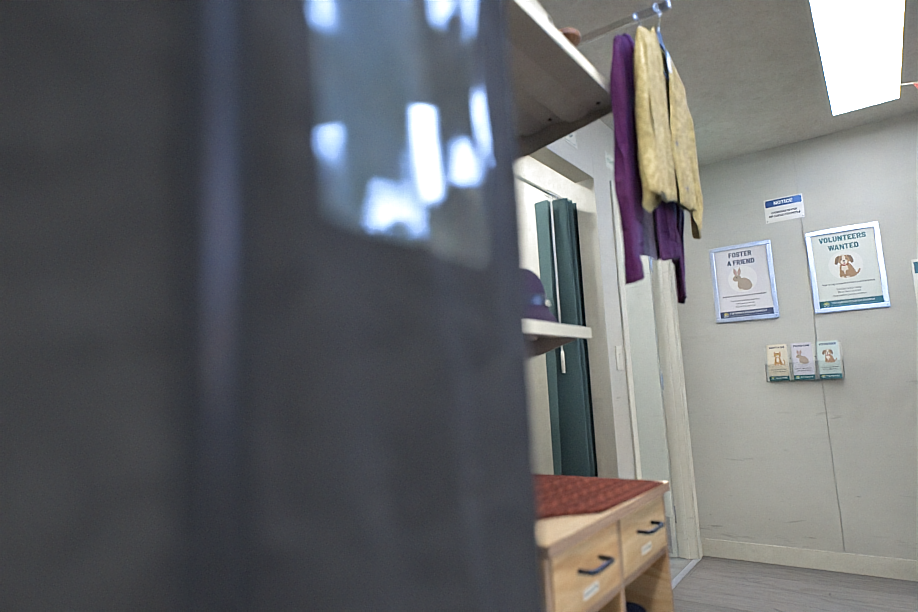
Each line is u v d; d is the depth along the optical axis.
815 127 3.237
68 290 0.177
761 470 3.401
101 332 0.180
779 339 3.398
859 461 3.135
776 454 3.363
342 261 0.268
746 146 3.456
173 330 0.197
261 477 0.219
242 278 0.217
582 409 2.705
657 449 3.605
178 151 0.207
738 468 3.472
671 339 3.648
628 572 1.310
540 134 1.856
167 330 0.196
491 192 0.408
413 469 0.306
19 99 0.175
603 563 1.139
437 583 0.312
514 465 0.399
